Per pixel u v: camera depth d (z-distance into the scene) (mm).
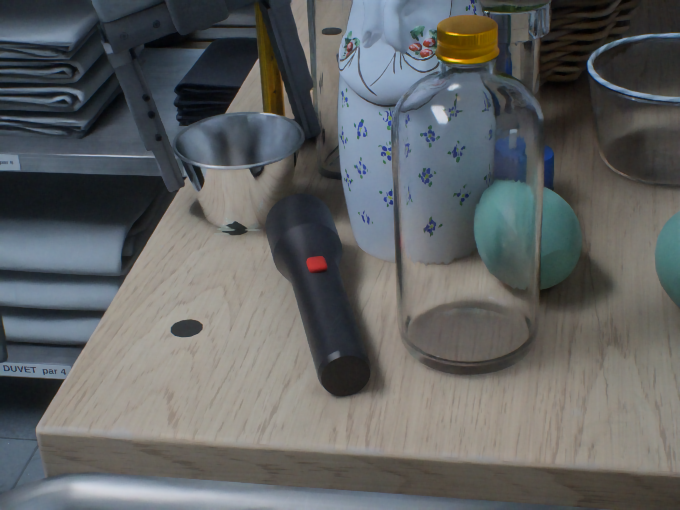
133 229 2019
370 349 721
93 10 1897
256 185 823
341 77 772
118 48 784
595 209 849
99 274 1972
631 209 846
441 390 684
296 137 859
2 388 2249
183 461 667
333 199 880
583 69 1016
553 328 730
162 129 827
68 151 1836
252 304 768
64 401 693
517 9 887
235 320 754
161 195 2140
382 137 754
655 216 836
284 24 819
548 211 736
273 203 842
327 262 746
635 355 703
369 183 775
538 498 640
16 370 2035
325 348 679
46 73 1837
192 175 832
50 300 2007
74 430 671
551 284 746
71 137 1873
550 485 634
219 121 879
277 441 654
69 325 2036
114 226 1989
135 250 2011
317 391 689
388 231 787
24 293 2015
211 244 834
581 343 715
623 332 722
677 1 1186
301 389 691
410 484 649
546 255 731
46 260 1976
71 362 2020
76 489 541
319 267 734
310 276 733
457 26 632
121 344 738
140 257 825
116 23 776
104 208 2044
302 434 657
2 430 2144
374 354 716
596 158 914
